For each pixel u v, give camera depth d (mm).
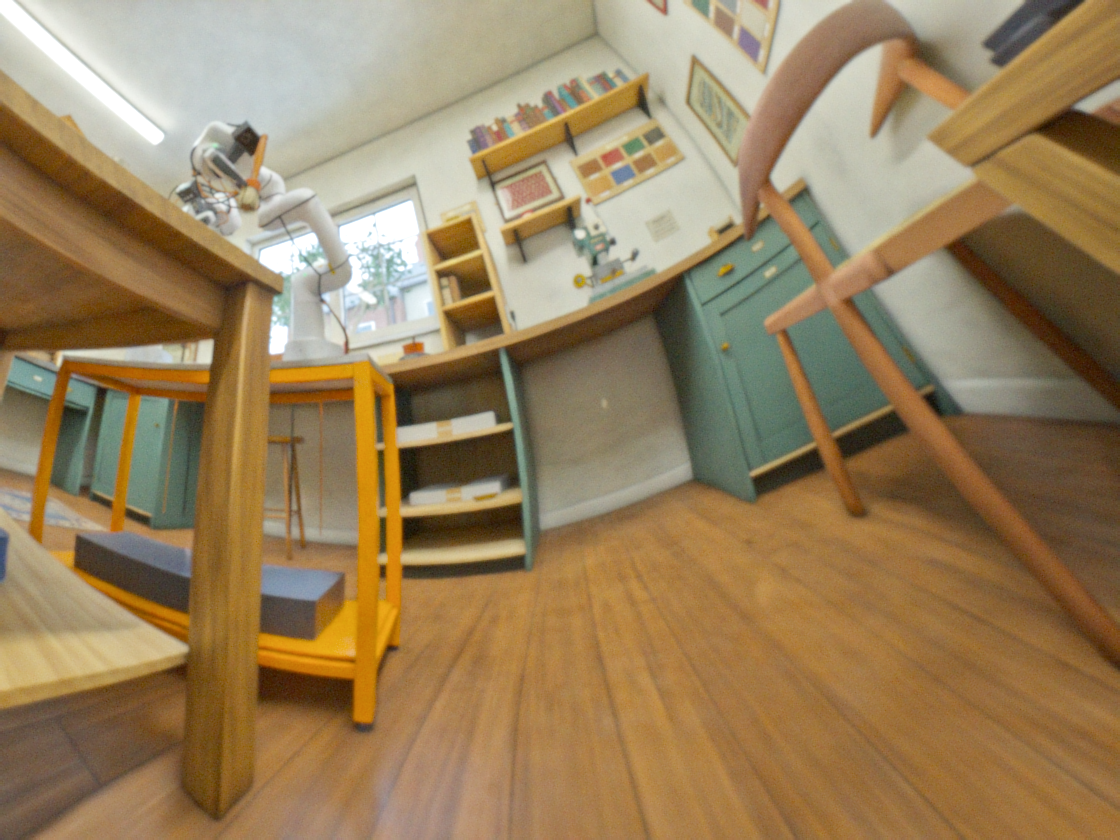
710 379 565
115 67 2620
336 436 1760
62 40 2442
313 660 226
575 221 1691
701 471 485
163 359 940
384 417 756
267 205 951
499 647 224
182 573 433
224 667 157
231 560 283
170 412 1834
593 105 1773
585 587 306
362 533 394
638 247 1370
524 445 896
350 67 2589
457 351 1194
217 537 311
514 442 1208
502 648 218
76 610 216
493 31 2308
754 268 583
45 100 2847
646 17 1462
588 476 895
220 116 2945
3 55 2512
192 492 1623
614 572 304
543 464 1072
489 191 2158
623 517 582
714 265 720
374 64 2562
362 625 262
